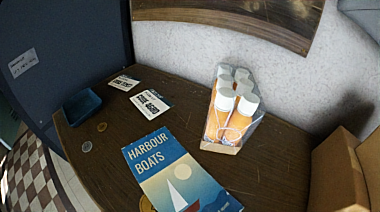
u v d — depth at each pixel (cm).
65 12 14.6
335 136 14.5
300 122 27.7
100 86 32.9
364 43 7.4
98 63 32.8
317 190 12.2
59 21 14.5
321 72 18.3
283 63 22.9
